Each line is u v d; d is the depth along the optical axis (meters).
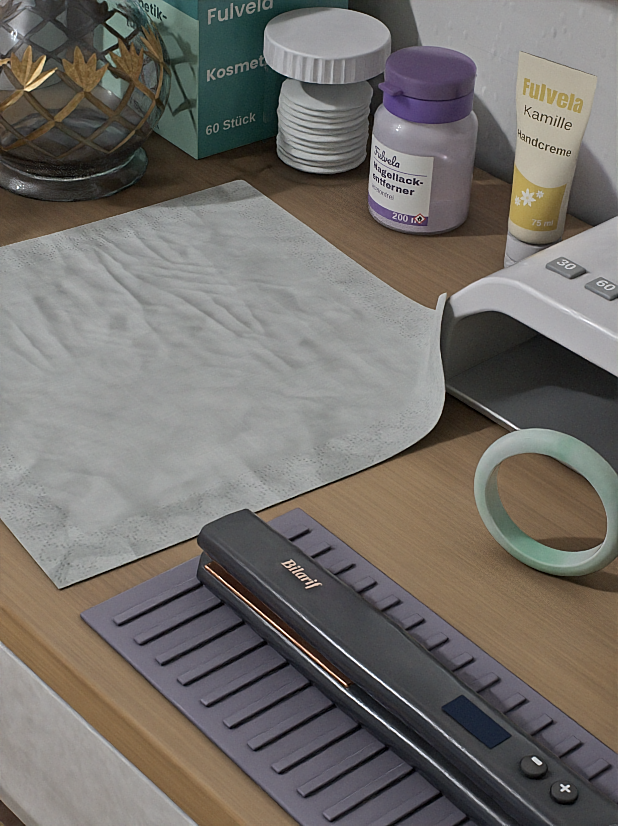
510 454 0.751
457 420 0.871
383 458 0.840
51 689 0.746
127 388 0.879
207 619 0.739
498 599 0.762
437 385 0.864
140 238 1.002
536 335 0.925
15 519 0.790
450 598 0.761
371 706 0.679
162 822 0.709
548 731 0.694
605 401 0.878
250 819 0.654
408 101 0.979
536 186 0.954
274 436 0.851
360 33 1.044
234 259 0.987
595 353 0.797
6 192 1.041
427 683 0.663
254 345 0.916
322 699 0.701
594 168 1.041
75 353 0.902
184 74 1.064
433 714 0.650
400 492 0.821
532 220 0.962
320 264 0.987
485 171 1.111
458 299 0.853
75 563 0.767
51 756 0.769
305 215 1.035
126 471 0.823
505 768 0.630
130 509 0.800
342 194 1.058
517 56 1.055
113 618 0.734
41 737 0.770
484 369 0.897
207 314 0.939
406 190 1.003
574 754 0.685
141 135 1.026
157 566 0.770
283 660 0.718
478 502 0.774
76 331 0.919
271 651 0.725
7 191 1.043
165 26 1.063
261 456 0.837
